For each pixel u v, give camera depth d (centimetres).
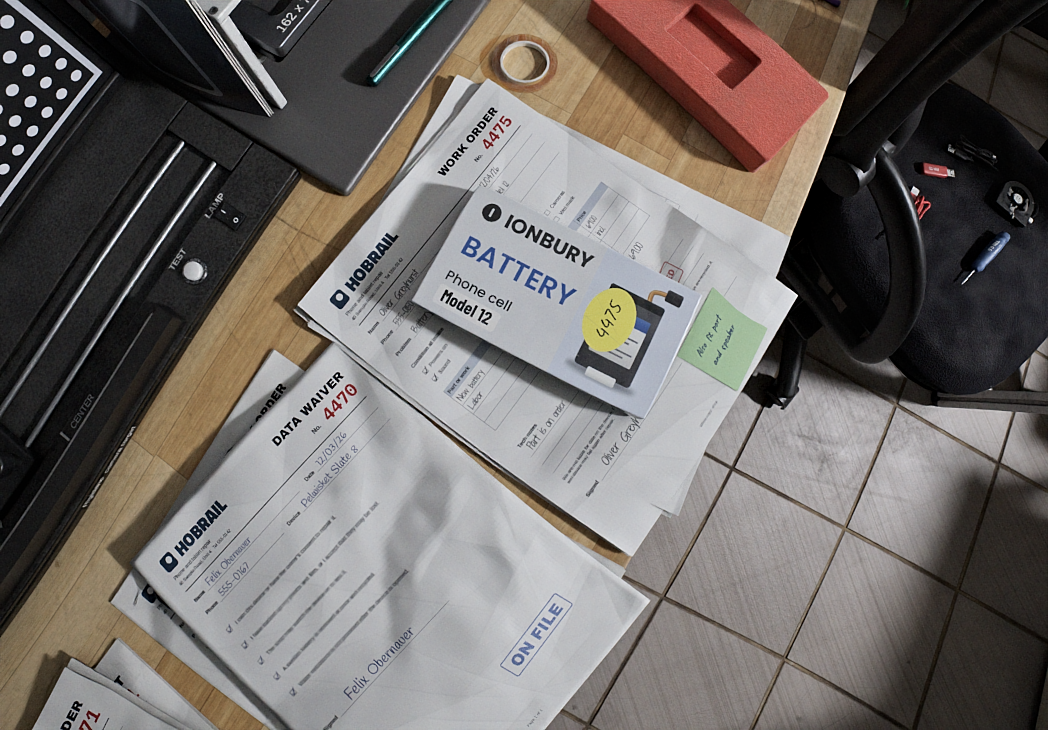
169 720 29.8
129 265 36.9
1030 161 74.6
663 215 39.7
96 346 35.3
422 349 37.0
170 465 34.8
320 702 29.9
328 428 35.2
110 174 38.1
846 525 104.7
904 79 41.4
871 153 49.7
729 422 110.8
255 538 32.6
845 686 95.6
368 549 32.7
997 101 133.5
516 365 36.8
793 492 106.6
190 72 36.2
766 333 37.5
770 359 114.4
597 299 35.8
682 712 94.4
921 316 67.8
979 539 103.3
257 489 33.4
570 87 42.9
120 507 33.8
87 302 36.1
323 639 31.0
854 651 97.4
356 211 40.0
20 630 31.3
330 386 36.3
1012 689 95.6
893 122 45.1
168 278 36.1
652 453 35.3
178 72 37.3
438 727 29.7
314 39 42.6
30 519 29.9
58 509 30.5
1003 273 69.3
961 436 109.5
